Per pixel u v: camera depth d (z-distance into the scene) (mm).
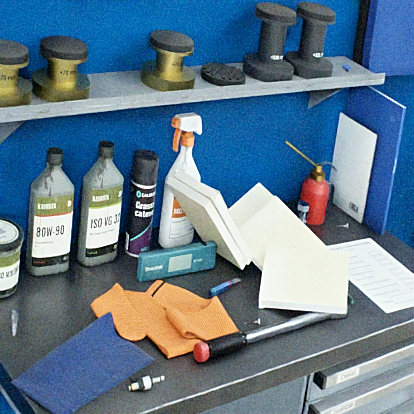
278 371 2068
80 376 1898
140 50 2337
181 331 2063
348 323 2272
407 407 2525
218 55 2497
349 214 2794
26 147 2217
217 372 2007
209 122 2548
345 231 2697
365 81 2626
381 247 2652
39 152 2244
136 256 2358
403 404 2533
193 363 2019
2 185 2207
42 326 2029
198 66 2454
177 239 2421
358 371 2287
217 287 2271
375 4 2715
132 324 2089
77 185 2342
